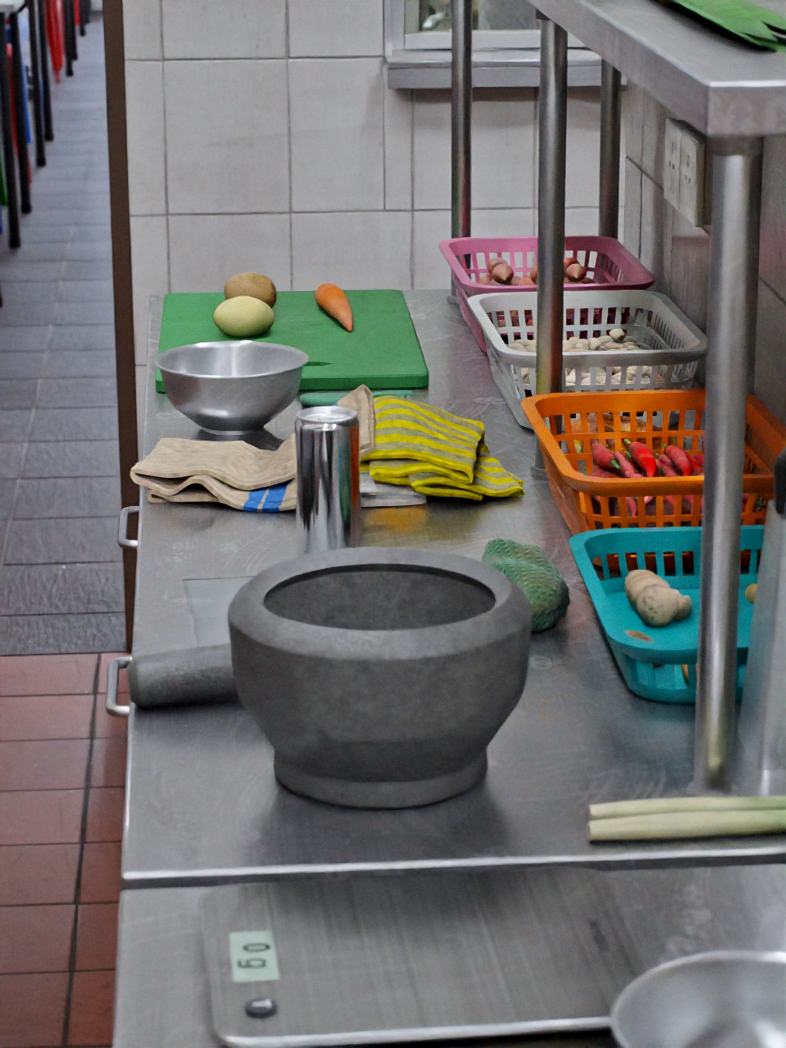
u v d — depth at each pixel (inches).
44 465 218.97
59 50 486.05
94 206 340.48
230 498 89.91
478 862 61.79
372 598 68.92
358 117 164.87
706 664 63.77
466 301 122.39
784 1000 50.84
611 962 55.02
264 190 165.76
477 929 56.57
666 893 59.93
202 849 62.42
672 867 62.22
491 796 65.47
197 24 162.31
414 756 63.65
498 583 66.52
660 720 70.47
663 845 62.52
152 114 163.74
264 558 84.57
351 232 167.03
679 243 111.81
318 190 166.04
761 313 96.08
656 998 50.09
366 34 163.36
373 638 62.40
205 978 55.92
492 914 57.29
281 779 66.06
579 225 168.13
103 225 327.11
